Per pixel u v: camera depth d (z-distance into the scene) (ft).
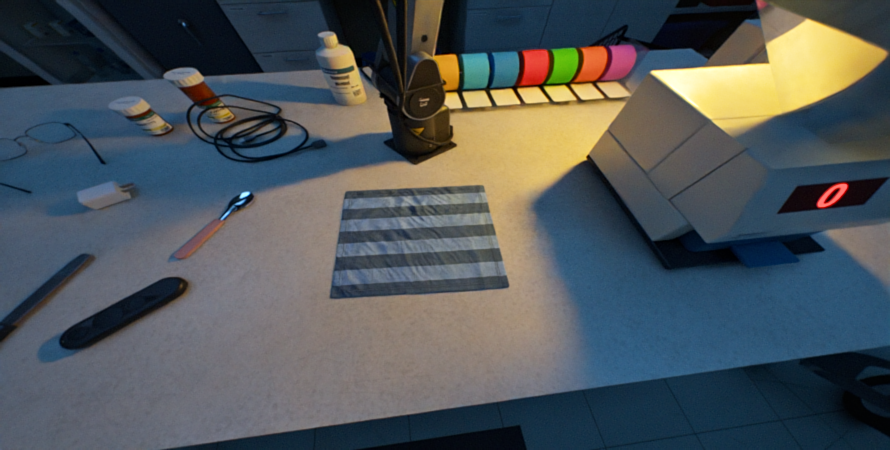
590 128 1.669
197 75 1.455
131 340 0.967
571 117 1.736
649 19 5.937
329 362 0.925
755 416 3.137
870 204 0.834
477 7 5.335
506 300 1.048
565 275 1.108
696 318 1.008
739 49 1.593
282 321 1.004
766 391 3.279
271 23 5.177
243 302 1.046
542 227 1.245
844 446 2.981
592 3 5.510
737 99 0.906
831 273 1.111
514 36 5.934
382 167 1.474
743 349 0.947
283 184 1.403
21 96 1.889
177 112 1.775
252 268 1.128
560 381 0.892
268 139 1.613
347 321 1.004
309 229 1.241
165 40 5.455
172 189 1.384
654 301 1.045
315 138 1.618
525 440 3.015
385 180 1.418
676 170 0.979
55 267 1.133
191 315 1.017
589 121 1.711
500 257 1.152
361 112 1.771
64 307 1.036
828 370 2.622
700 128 0.876
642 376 0.900
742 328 0.987
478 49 6.106
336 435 3.044
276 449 2.975
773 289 1.072
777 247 1.054
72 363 0.925
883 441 3.005
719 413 3.154
